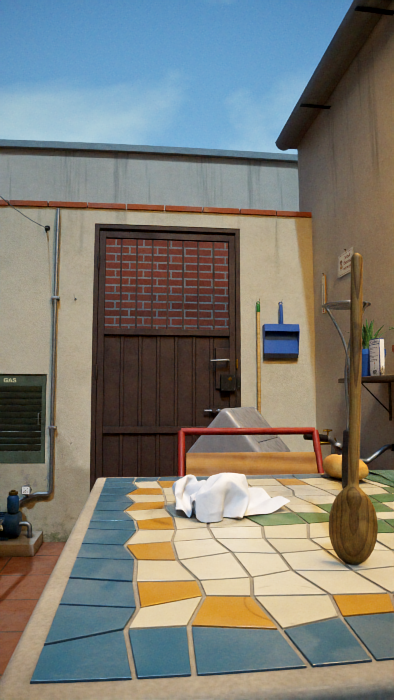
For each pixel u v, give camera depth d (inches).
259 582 17.31
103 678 11.26
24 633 13.60
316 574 18.04
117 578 17.66
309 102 115.19
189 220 125.90
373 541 18.78
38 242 121.03
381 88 90.85
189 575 18.02
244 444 77.07
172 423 121.80
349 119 105.52
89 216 123.05
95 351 120.44
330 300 116.48
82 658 12.13
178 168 184.18
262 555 20.29
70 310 120.47
